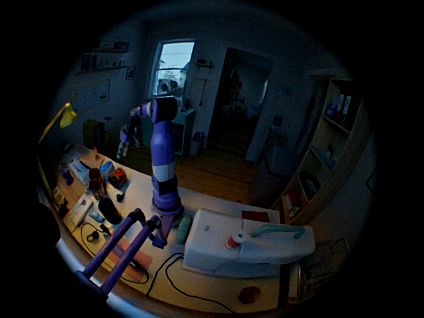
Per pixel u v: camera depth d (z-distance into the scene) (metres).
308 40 0.660
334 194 0.618
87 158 0.678
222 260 0.218
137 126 2.277
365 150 0.326
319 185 0.881
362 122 0.263
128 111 2.117
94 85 0.937
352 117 0.362
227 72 2.675
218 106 3.009
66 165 0.520
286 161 1.179
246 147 2.930
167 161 0.337
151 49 1.465
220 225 0.250
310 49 0.789
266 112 1.909
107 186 0.552
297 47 0.942
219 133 3.232
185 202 0.615
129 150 2.071
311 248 0.194
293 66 1.237
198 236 0.222
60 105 0.509
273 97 1.717
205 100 2.046
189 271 0.347
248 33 1.067
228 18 0.919
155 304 0.188
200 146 2.253
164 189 0.385
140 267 0.296
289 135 1.855
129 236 0.396
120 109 1.844
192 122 2.233
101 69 0.828
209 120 2.233
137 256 0.336
